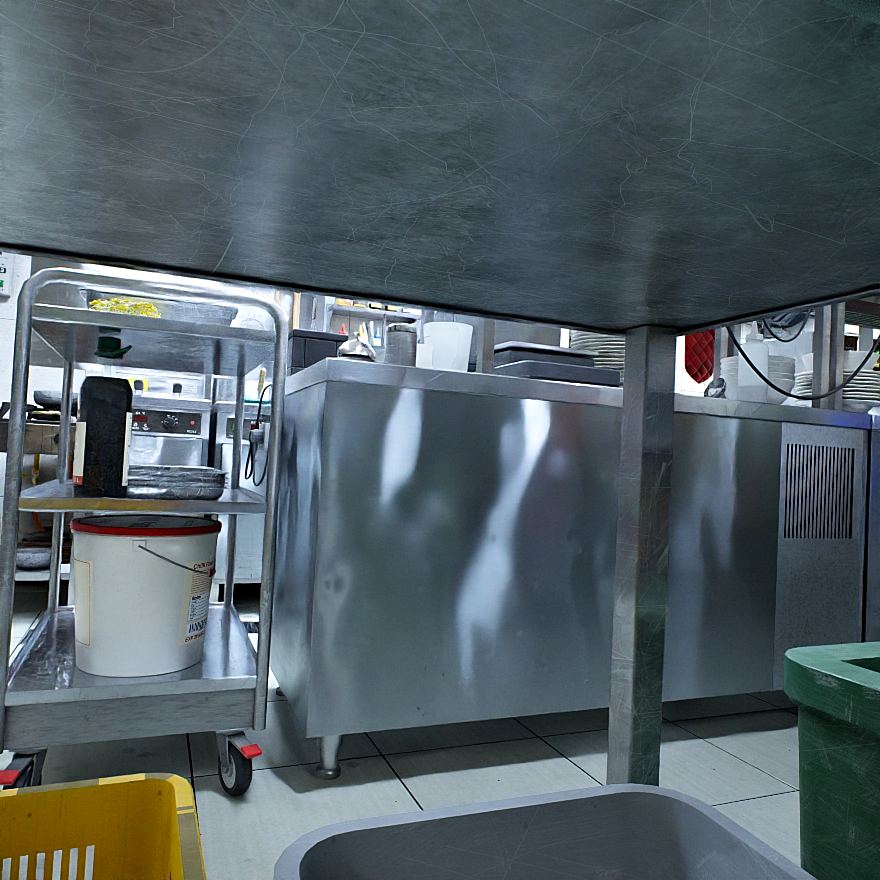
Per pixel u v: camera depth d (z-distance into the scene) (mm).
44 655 1438
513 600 1515
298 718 1419
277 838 1200
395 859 553
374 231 476
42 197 442
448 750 1601
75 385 3266
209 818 1254
